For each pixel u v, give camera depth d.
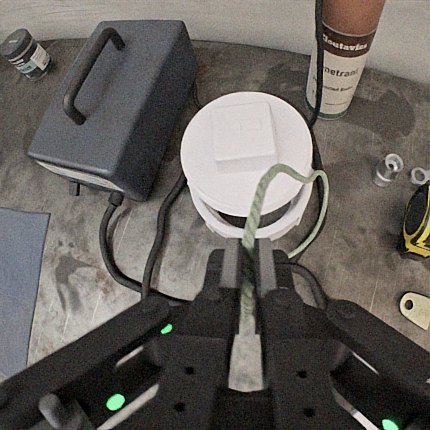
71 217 0.427
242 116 0.214
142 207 0.409
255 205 0.124
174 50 0.349
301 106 0.404
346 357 0.077
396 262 0.330
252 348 0.338
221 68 0.445
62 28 0.529
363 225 0.349
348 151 0.376
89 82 0.346
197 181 0.234
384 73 0.395
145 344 0.083
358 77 0.309
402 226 0.339
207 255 0.376
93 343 0.072
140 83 0.328
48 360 0.066
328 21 0.240
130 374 0.084
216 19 0.425
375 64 0.399
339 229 0.354
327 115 0.378
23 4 0.466
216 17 0.420
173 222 0.395
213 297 0.086
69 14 0.481
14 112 0.518
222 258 0.118
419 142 0.360
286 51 0.433
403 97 0.380
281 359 0.060
